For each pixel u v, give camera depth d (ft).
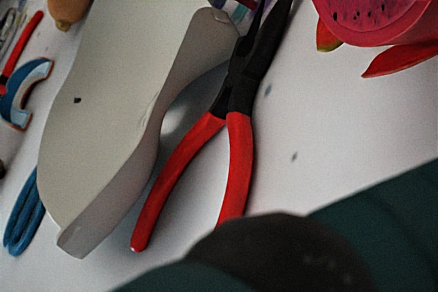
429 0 0.625
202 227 1.190
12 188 2.212
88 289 1.463
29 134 2.295
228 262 0.263
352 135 0.964
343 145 0.971
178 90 1.308
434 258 0.285
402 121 0.894
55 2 2.253
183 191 1.294
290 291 0.257
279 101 1.147
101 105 1.601
